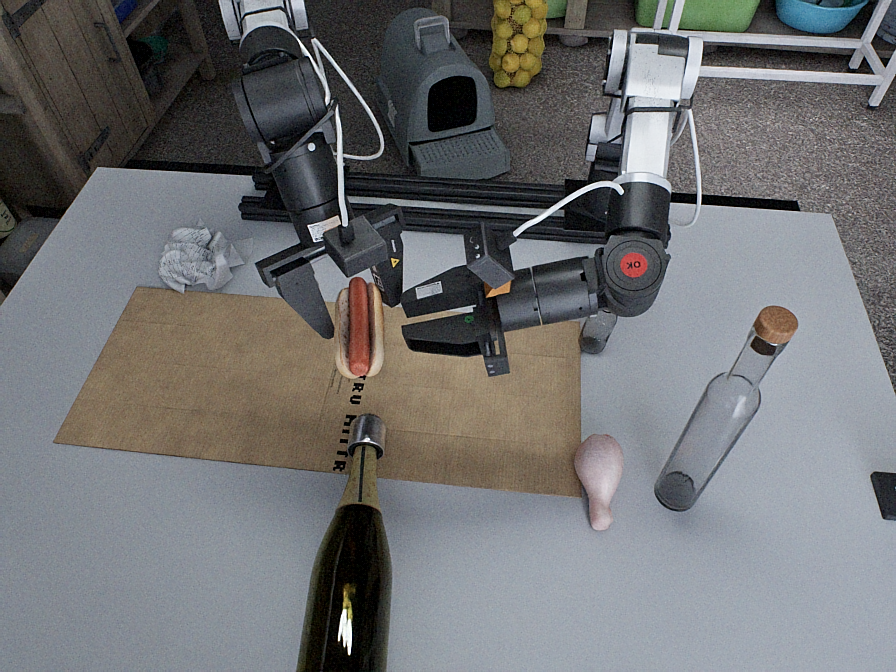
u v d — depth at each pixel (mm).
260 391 905
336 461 837
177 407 891
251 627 718
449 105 2230
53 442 861
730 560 754
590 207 1053
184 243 1026
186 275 1028
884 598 723
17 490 822
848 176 2309
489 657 695
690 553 760
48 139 1786
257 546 774
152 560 765
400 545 772
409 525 787
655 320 974
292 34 616
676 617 716
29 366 942
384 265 662
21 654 703
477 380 910
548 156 2402
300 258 630
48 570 759
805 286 1011
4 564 764
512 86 2691
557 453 839
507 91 2669
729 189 2272
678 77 648
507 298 610
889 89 2646
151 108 2344
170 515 799
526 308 610
